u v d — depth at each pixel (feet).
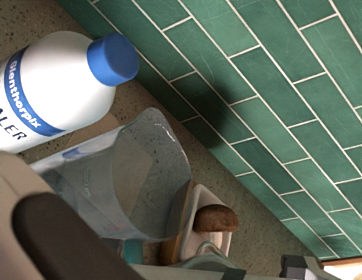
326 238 3.190
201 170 2.627
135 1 2.045
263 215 2.996
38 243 0.230
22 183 0.267
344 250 3.262
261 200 2.995
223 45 2.135
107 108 1.461
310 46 2.053
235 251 2.684
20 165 0.277
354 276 3.591
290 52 2.096
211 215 2.198
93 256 0.270
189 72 2.295
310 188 2.809
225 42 2.121
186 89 2.384
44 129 1.433
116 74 1.308
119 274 0.278
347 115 2.316
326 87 2.208
